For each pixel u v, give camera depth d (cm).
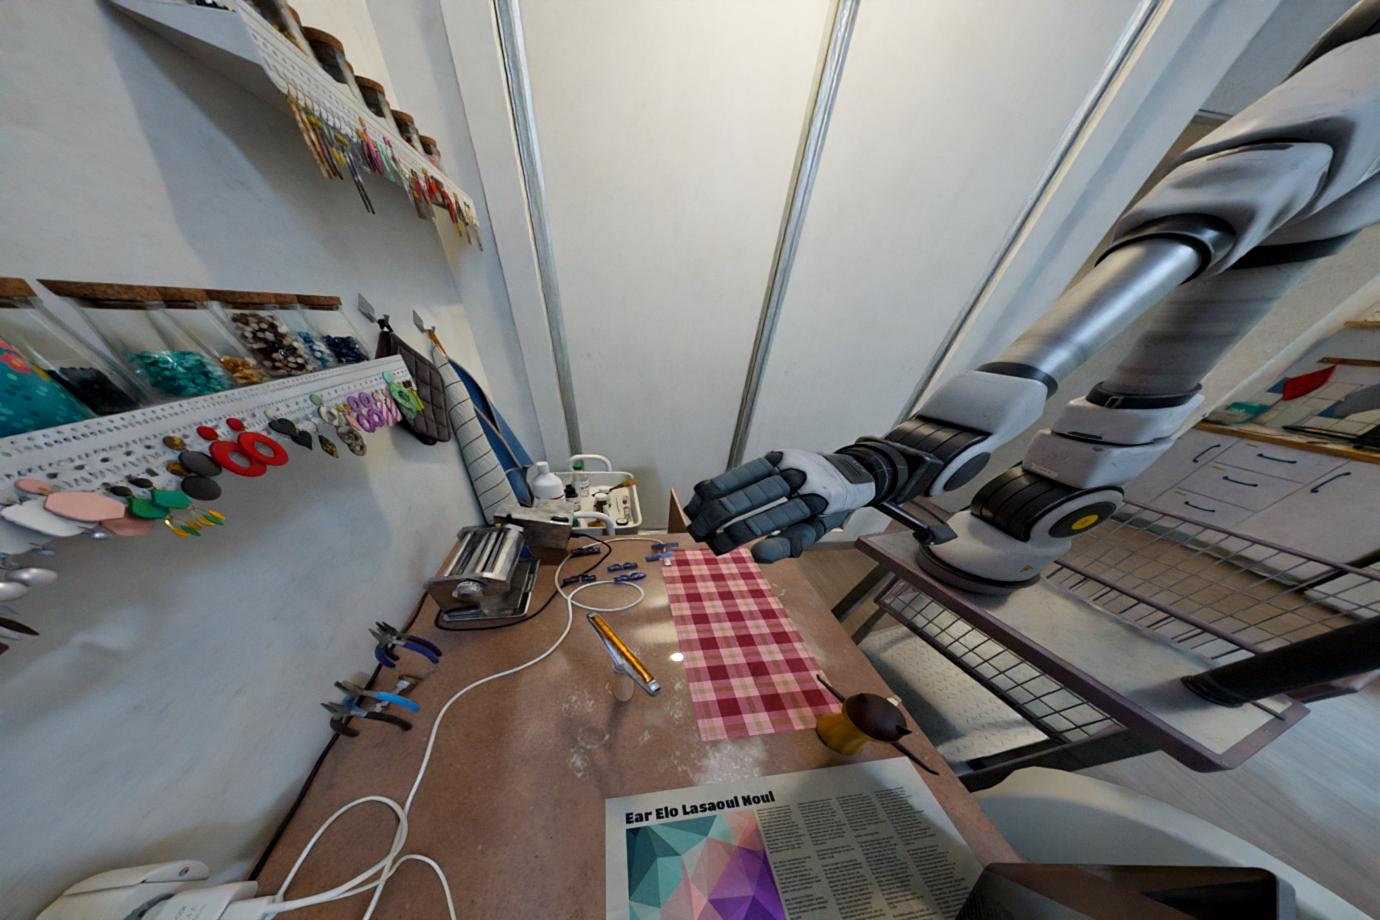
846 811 39.4
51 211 24.6
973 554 54.5
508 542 62.0
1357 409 195.2
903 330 118.2
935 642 87.1
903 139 84.7
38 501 16.8
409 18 63.9
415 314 71.1
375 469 56.4
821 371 125.3
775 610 66.2
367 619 52.3
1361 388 194.0
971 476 29.5
